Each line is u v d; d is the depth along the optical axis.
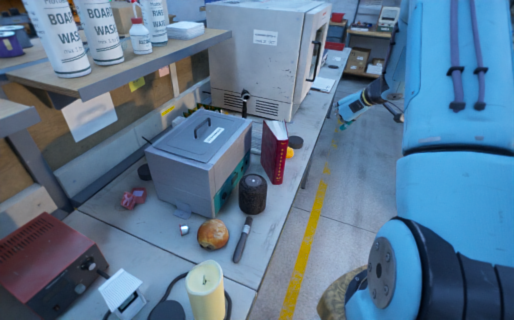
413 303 0.202
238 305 0.650
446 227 0.216
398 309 0.214
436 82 0.261
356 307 0.277
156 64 0.792
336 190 2.293
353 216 2.054
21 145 0.742
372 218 2.041
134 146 1.153
